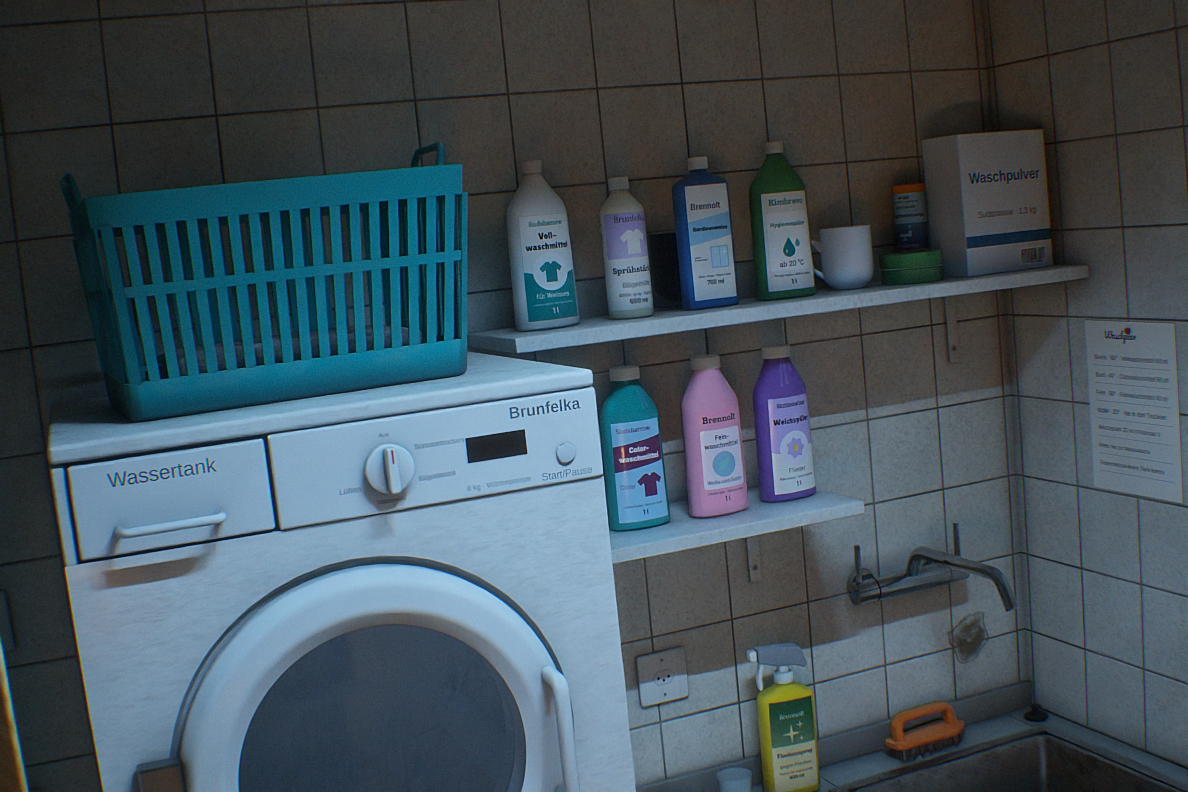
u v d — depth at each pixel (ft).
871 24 7.751
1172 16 6.650
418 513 4.958
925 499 8.109
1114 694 7.747
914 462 8.060
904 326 7.969
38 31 6.112
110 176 6.284
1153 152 6.918
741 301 7.246
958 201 7.380
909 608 8.122
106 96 6.250
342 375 5.202
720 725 7.696
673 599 7.529
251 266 6.560
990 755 7.847
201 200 4.883
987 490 8.277
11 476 6.208
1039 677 8.382
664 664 7.506
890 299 6.987
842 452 7.869
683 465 7.495
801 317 7.707
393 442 4.892
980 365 8.192
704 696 7.645
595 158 7.182
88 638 4.551
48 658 6.321
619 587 7.403
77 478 4.493
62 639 6.340
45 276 6.206
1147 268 7.081
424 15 6.788
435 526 4.985
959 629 8.273
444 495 4.977
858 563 7.770
